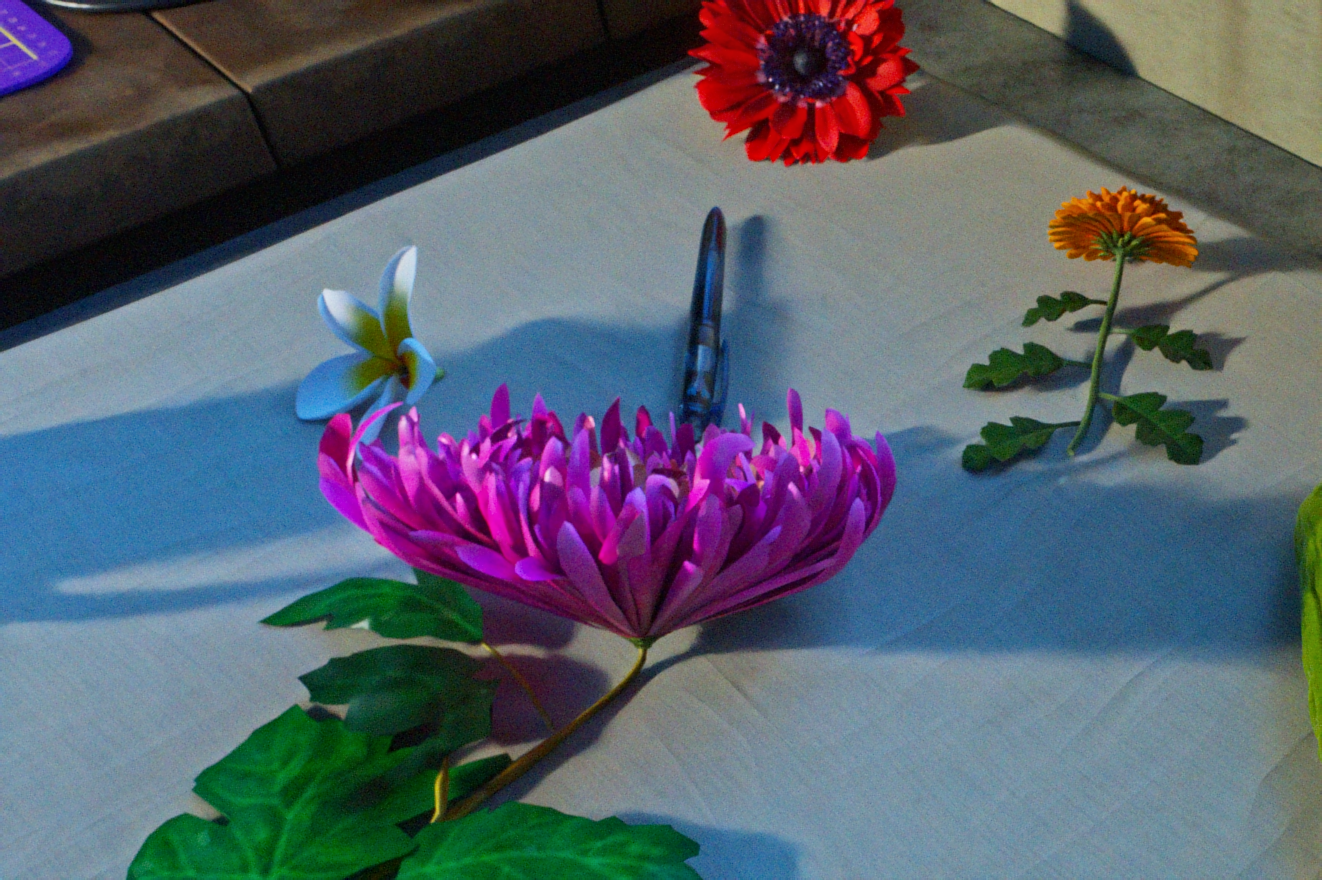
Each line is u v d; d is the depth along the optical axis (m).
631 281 0.622
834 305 0.611
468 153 0.686
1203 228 0.643
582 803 0.455
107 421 0.569
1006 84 0.720
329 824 0.440
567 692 0.483
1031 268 0.626
